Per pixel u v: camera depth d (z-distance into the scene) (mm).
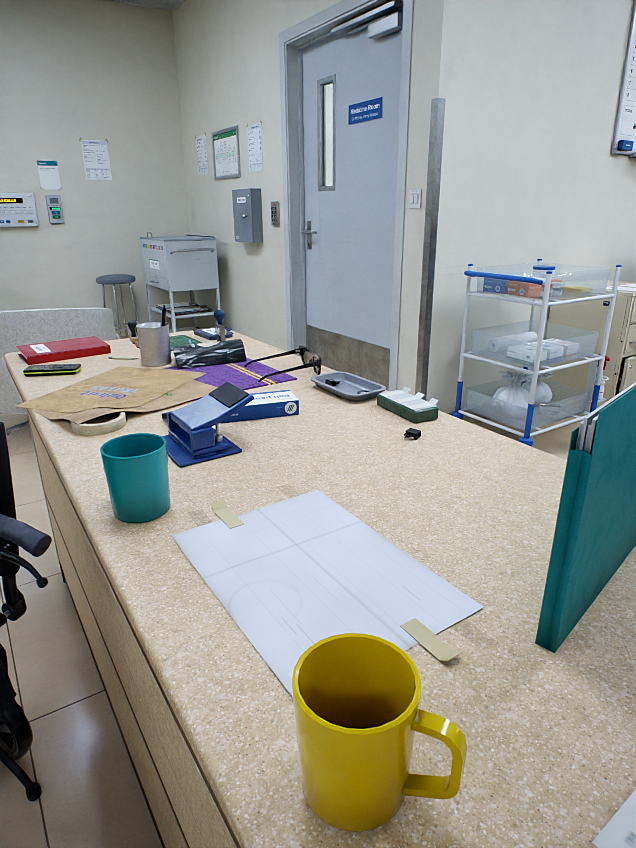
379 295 3180
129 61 4420
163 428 995
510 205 2845
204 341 1666
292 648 489
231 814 358
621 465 488
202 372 1322
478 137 2595
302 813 355
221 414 872
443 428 986
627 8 2885
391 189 2919
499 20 2459
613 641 495
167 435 948
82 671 1474
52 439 950
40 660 1511
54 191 4411
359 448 905
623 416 451
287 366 1389
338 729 307
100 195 4601
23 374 1339
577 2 2680
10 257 4382
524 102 2686
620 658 476
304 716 322
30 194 4289
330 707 391
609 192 3266
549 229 3068
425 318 2754
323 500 741
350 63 2982
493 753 393
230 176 4173
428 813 354
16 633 1609
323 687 382
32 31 4023
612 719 418
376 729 307
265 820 350
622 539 573
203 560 615
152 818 1101
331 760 319
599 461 431
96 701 1382
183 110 4673
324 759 322
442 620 521
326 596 556
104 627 1043
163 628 515
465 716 423
